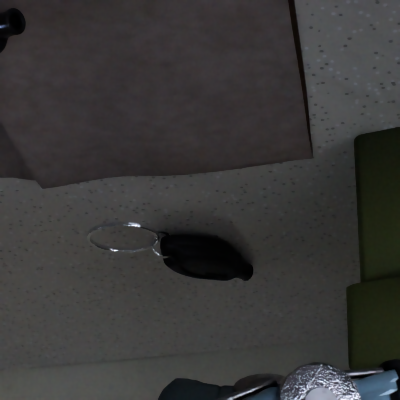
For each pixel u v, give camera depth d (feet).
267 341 1.752
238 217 1.340
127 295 1.585
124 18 0.947
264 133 1.140
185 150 1.162
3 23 0.896
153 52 0.994
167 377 1.823
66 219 1.359
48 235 1.404
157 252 1.362
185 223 1.359
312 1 0.944
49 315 1.673
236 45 0.993
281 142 1.159
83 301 1.613
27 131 1.121
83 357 1.855
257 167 1.223
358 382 0.719
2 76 1.029
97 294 1.586
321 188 1.264
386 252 1.068
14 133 1.124
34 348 1.821
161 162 1.187
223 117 1.107
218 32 0.973
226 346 1.779
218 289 1.554
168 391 0.917
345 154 1.190
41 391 1.900
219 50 0.998
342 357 1.724
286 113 1.107
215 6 0.939
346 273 1.490
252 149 1.169
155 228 1.375
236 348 1.787
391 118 1.118
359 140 1.143
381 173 1.112
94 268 1.498
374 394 0.712
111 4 0.929
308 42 1.001
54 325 1.713
